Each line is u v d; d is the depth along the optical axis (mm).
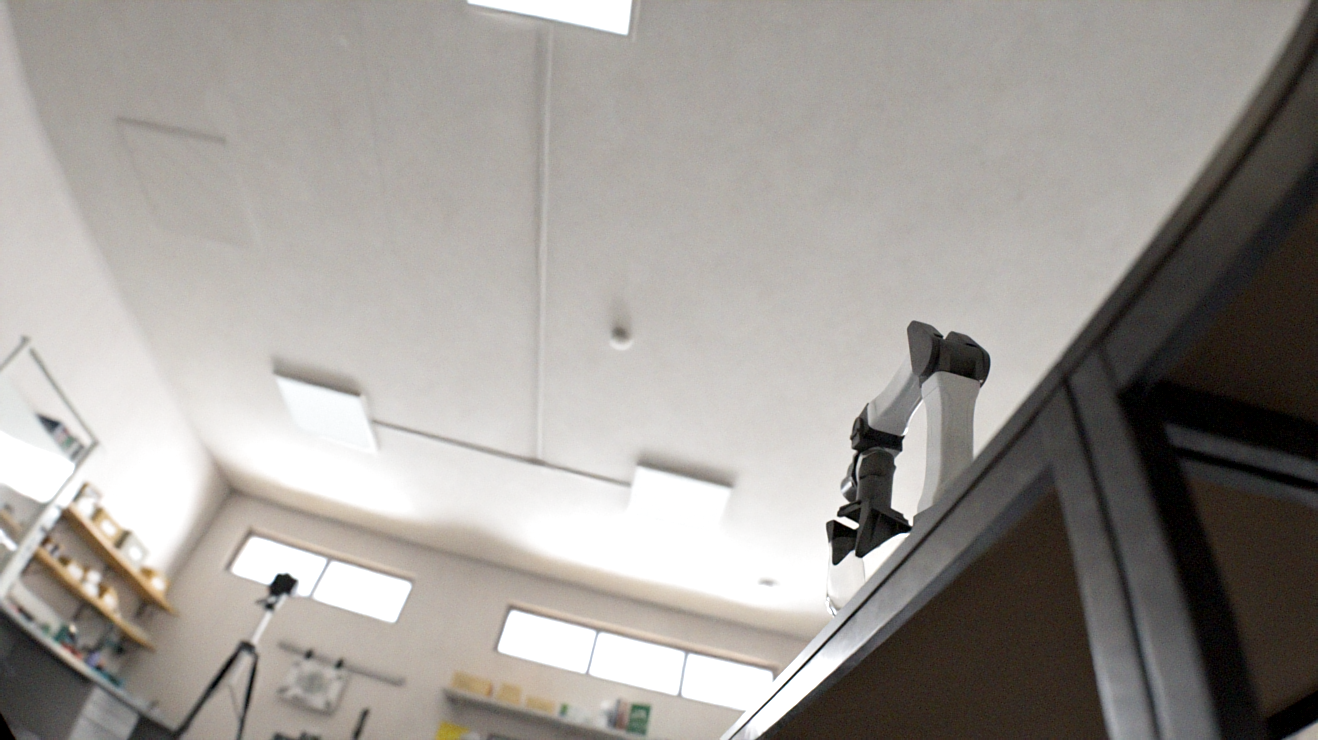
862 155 2301
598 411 3594
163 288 3522
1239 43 1775
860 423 1130
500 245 2880
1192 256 303
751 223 2579
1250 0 1680
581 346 3249
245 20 2300
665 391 3379
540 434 3834
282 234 3060
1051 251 2426
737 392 3289
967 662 702
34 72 2584
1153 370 326
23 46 2484
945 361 895
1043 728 824
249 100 2552
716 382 3264
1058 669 685
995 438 459
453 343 3402
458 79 2356
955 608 617
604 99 2321
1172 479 304
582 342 3227
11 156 2668
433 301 3205
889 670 748
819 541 4144
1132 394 340
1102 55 1907
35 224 2925
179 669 4216
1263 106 264
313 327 3516
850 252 2594
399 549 5166
